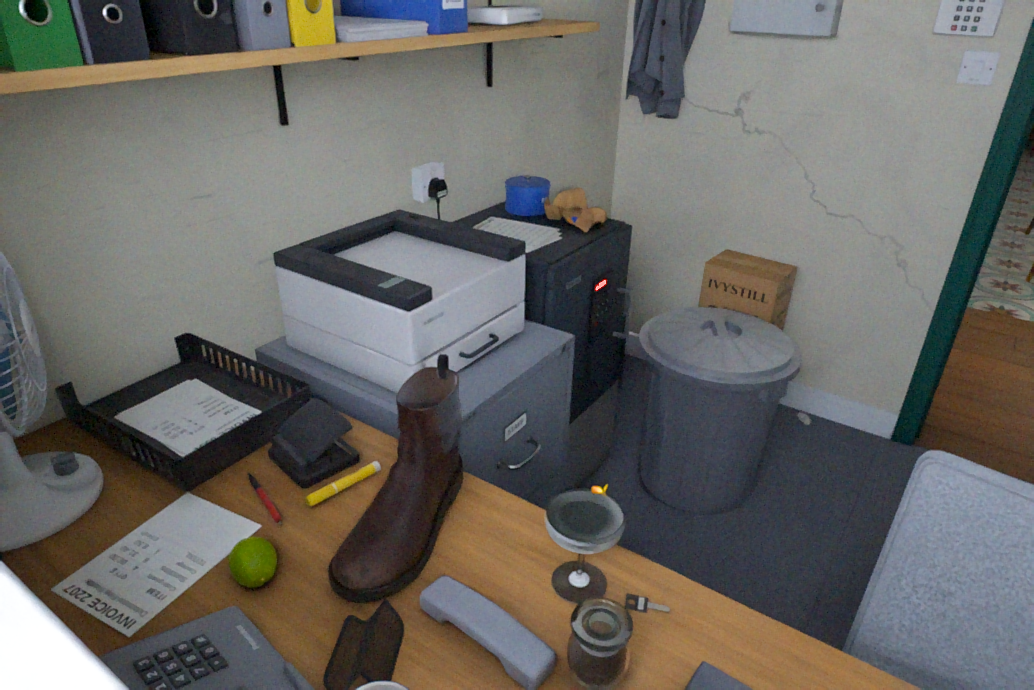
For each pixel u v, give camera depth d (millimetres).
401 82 1624
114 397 1237
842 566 1903
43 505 956
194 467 1016
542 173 2247
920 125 2034
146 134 1176
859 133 2134
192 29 924
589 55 2274
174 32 929
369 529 883
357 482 1050
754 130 2311
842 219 2260
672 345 1908
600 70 2360
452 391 939
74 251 1135
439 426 925
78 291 1159
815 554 1942
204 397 1239
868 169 2159
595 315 1865
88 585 864
